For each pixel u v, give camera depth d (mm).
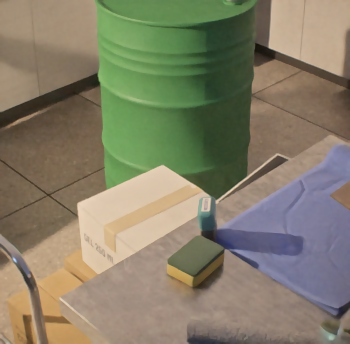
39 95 3602
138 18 2361
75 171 3198
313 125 3543
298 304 1209
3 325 2396
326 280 1248
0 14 3240
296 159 1596
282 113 3645
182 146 2557
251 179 2330
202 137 2553
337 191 1096
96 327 1166
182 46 2350
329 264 1290
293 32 3932
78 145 3384
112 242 1832
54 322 1840
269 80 3962
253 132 3484
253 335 1089
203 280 1263
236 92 2538
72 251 2732
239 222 1398
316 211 1427
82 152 3332
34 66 3505
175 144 2552
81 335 1802
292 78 3986
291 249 1328
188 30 2321
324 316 1184
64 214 2930
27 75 3497
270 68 4093
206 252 1278
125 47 2409
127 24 2361
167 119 2499
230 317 1185
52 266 2658
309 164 1578
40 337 1471
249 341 1088
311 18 3800
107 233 1836
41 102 3721
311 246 1334
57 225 2868
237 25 2398
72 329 1819
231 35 2398
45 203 2994
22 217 2911
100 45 2554
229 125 2593
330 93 3836
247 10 2402
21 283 2577
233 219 1406
